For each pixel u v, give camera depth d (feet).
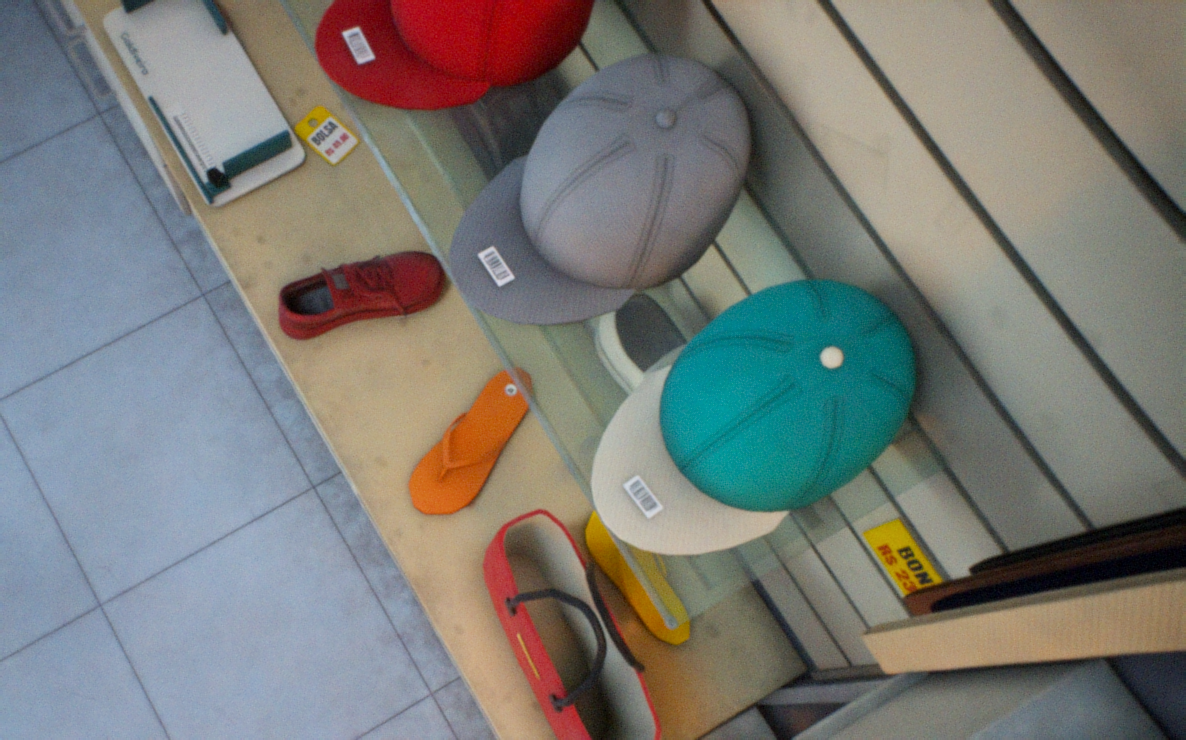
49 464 6.146
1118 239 1.936
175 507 6.103
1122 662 2.636
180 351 6.311
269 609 5.984
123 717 5.841
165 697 5.868
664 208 2.508
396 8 2.827
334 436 4.683
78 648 5.918
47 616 5.954
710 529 2.640
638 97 2.533
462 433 4.648
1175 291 1.894
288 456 6.182
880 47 2.208
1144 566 1.771
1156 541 1.883
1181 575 1.623
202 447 6.184
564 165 2.534
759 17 2.507
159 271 6.420
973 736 2.617
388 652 5.942
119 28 5.060
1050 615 1.866
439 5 2.684
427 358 4.771
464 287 2.734
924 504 2.930
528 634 3.780
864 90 2.312
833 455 2.389
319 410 4.708
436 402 4.726
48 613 5.958
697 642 4.512
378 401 4.723
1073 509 2.414
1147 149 1.810
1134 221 1.892
